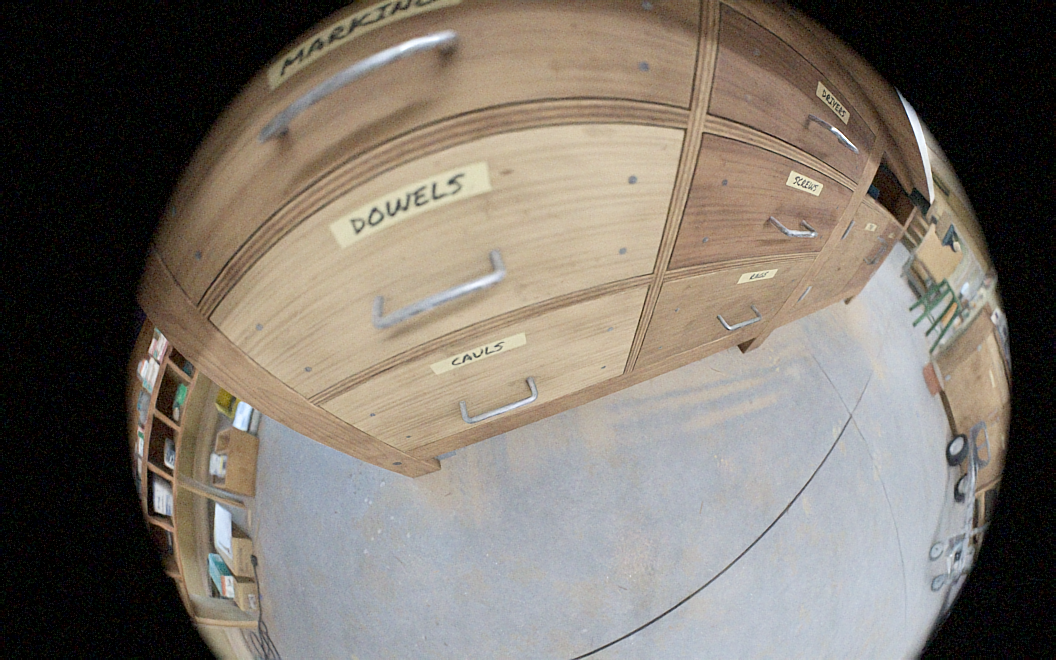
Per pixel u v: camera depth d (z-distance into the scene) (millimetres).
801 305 602
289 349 173
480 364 335
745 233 279
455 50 56
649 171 179
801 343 784
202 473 453
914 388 671
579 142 144
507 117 112
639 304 349
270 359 164
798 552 481
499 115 109
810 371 730
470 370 337
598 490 603
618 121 133
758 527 533
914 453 519
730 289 394
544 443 656
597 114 125
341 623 392
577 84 100
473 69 73
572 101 112
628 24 54
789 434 637
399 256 171
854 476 547
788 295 504
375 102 65
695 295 375
